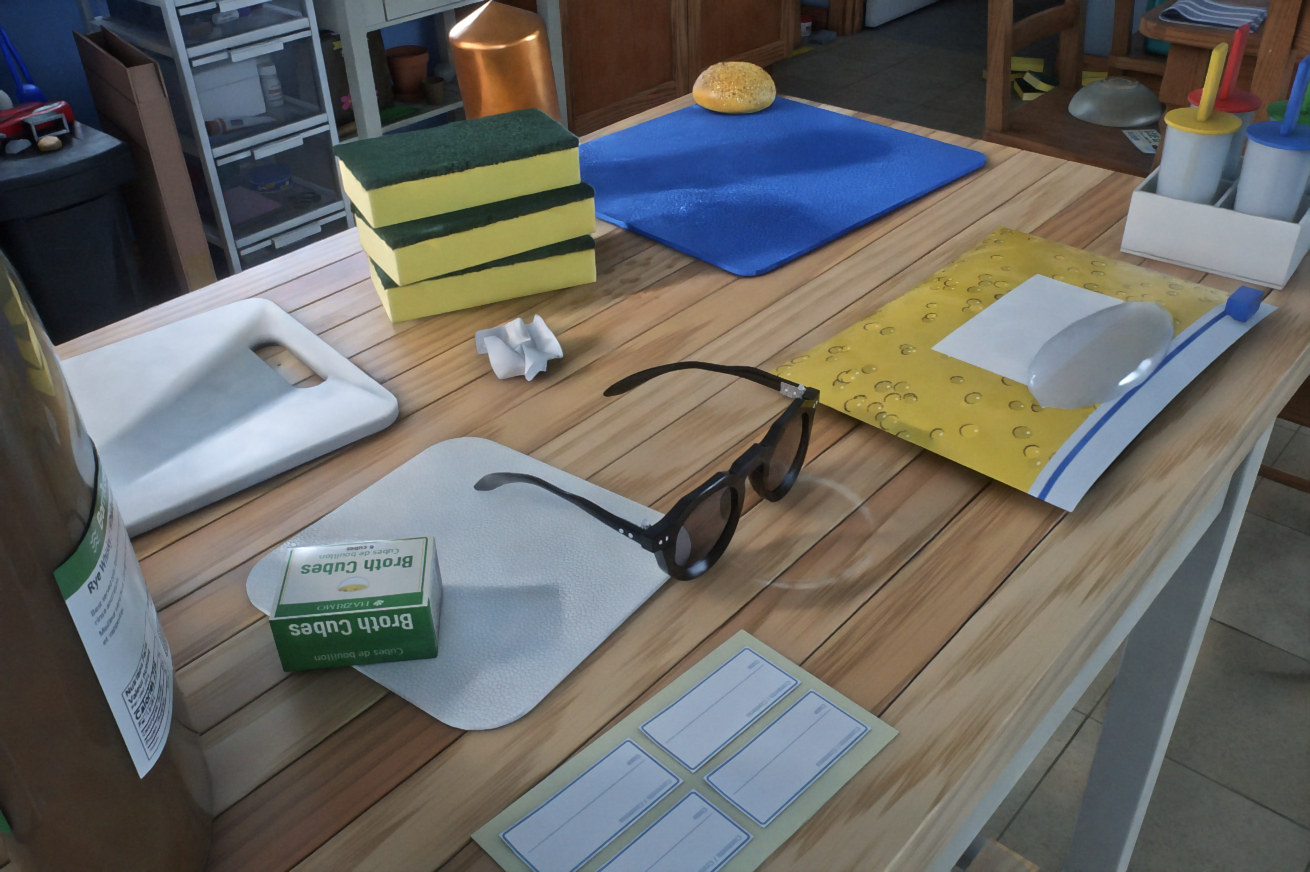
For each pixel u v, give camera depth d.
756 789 0.424
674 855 0.401
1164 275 0.736
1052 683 0.485
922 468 0.589
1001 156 0.944
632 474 0.592
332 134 2.563
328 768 0.440
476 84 0.812
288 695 0.471
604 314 0.737
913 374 0.633
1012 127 2.279
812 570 0.526
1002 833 1.452
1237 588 1.813
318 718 0.461
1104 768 1.083
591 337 0.712
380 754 0.445
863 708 0.455
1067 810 1.478
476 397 0.658
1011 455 0.574
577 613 0.502
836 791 0.423
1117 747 1.060
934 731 0.446
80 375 0.674
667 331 0.716
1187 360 0.644
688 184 0.901
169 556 0.548
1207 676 1.661
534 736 0.450
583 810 0.418
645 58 3.369
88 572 0.320
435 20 3.186
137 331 0.736
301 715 0.462
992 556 0.530
